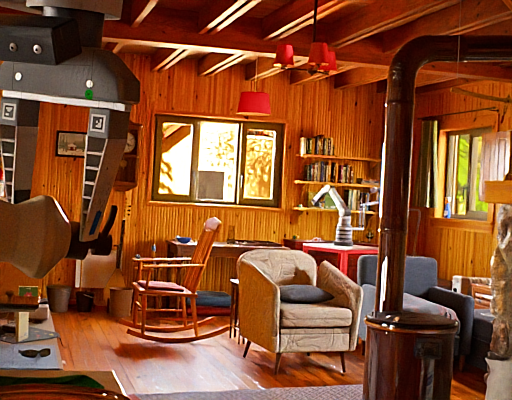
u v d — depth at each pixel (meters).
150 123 8.938
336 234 8.583
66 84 0.639
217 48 6.583
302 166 9.329
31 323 4.974
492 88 8.114
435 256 9.069
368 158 9.342
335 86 9.420
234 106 9.170
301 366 6.293
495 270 3.767
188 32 6.506
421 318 3.567
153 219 8.961
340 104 9.493
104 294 8.480
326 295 6.246
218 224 7.048
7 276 5.652
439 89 9.144
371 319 3.525
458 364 6.644
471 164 8.525
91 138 0.641
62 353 6.246
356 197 9.391
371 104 9.592
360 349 7.116
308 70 5.382
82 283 8.682
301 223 9.397
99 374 1.797
